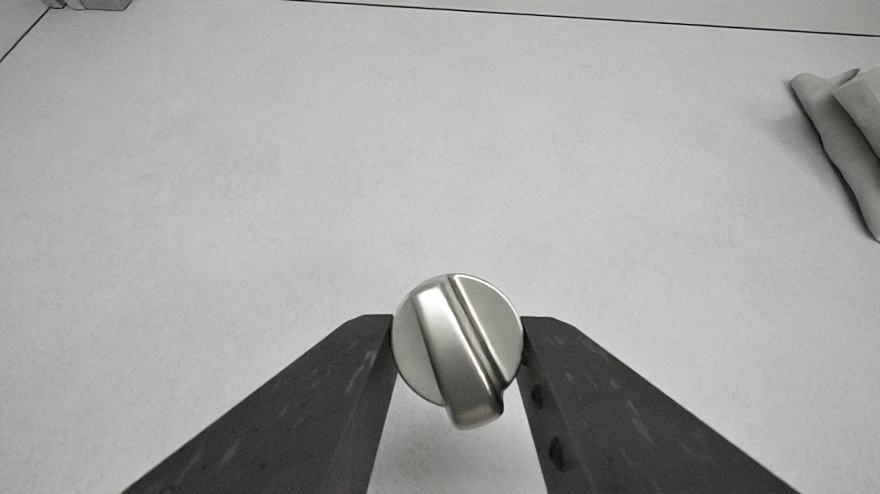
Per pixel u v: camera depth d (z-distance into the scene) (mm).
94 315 186
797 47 288
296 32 291
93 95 257
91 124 245
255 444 55
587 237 209
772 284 197
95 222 211
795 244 208
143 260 200
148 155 233
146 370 175
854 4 273
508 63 276
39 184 223
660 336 184
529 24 298
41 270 197
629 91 264
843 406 170
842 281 198
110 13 300
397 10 305
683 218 215
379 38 288
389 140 241
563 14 301
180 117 248
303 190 222
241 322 185
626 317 188
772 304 192
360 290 194
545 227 212
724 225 214
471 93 261
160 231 209
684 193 224
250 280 196
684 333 185
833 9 278
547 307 190
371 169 230
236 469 51
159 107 252
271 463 51
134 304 189
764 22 292
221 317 186
